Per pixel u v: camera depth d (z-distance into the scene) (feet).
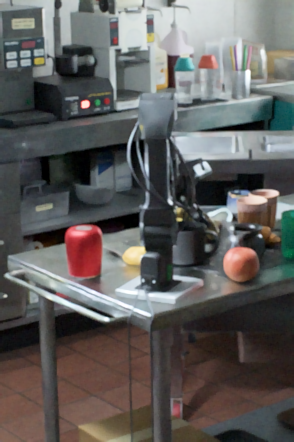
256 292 9.365
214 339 16.789
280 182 14.020
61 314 16.708
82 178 19.091
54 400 10.559
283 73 19.367
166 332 9.029
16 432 13.982
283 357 14.376
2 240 15.822
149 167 8.973
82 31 17.381
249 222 10.619
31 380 15.494
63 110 16.416
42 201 16.582
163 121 8.920
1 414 14.486
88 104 16.642
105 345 16.658
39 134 15.835
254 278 9.548
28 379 15.528
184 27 19.873
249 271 9.370
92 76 17.111
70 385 15.316
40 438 13.812
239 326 13.787
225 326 13.794
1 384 15.393
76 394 15.030
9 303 16.070
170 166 9.803
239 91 17.967
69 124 16.288
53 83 16.532
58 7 16.566
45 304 10.330
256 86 18.524
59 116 16.464
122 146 18.178
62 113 16.418
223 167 13.684
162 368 9.111
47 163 18.641
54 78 16.996
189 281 9.333
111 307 9.141
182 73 19.183
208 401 14.733
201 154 13.931
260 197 10.773
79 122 16.419
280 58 19.489
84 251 9.531
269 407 12.382
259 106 18.089
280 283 9.507
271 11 20.959
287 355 14.366
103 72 17.134
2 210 15.738
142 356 16.242
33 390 15.185
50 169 18.309
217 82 18.735
